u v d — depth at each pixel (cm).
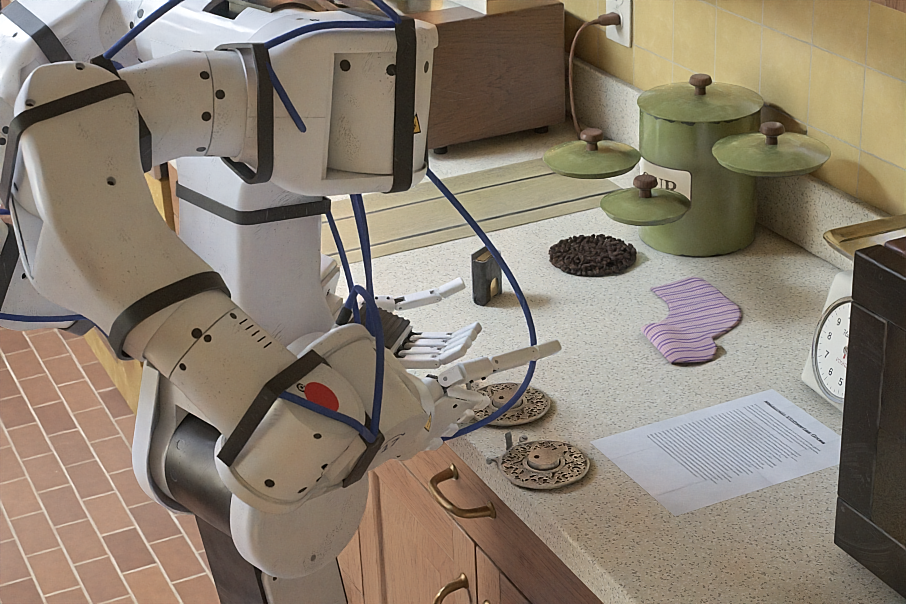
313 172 135.2
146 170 132.0
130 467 355.7
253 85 131.4
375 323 125.8
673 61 243.3
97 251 120.6
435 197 243.1
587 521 164.0
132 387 349.6
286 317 163.0
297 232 162.6
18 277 166.0
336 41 132.5
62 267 122.7
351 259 223.9
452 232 231.0
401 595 222.9
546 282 215.2
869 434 146.8
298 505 126.2
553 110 263.6
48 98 123.2
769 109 224.0
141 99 128.1
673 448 176.0
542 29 257.2
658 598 151.9
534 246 225.9
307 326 164.1
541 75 260.2
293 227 162.0
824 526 161.5
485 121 258.8
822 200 215.3
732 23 227.4
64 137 122.2
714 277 214.6
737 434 178.1
